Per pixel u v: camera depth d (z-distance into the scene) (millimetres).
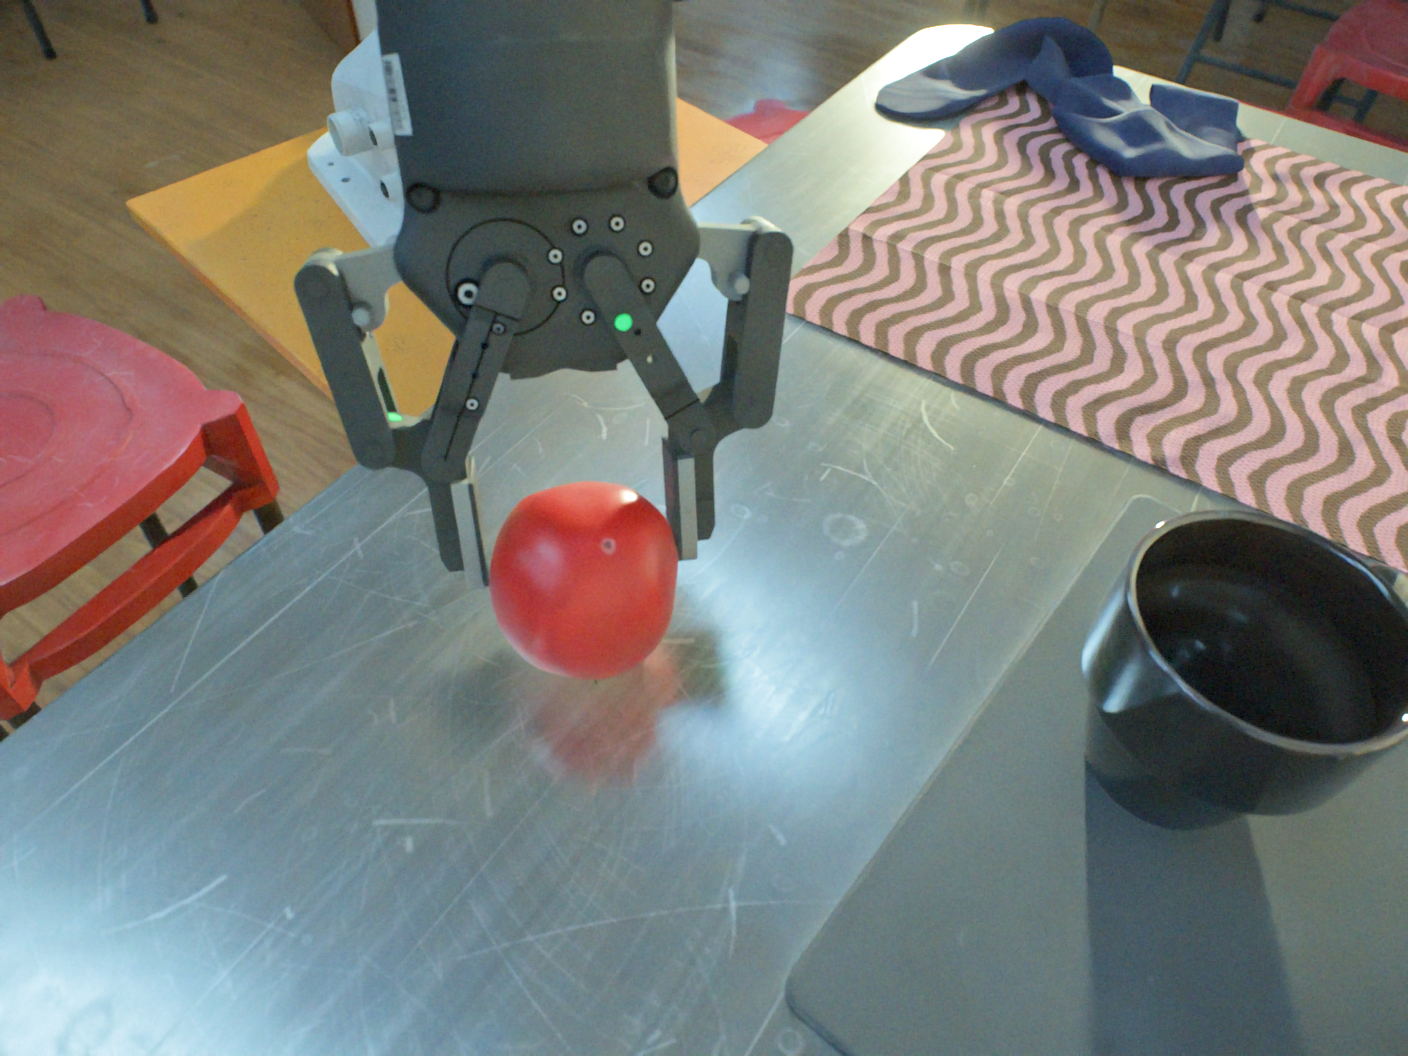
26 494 736
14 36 2250
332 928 274
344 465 1407
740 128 1141
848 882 289
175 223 565
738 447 405
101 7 2366
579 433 407
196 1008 259
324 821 294
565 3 218
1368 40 1378
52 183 1855
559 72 224
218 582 350
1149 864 291
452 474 288
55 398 805
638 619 289
